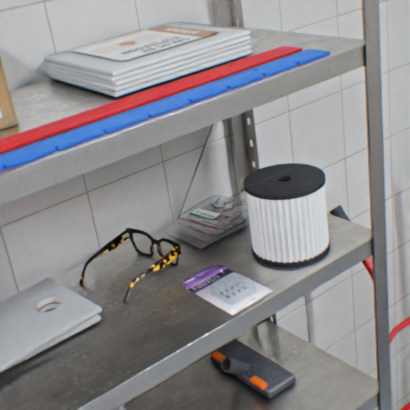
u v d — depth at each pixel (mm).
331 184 1818
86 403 998
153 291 1247
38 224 1323
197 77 1098
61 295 1220
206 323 1137
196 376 1590
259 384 1489
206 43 1137
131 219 1453
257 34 1342
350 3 1689
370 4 1140
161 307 1197
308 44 1216
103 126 935
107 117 983
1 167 842
